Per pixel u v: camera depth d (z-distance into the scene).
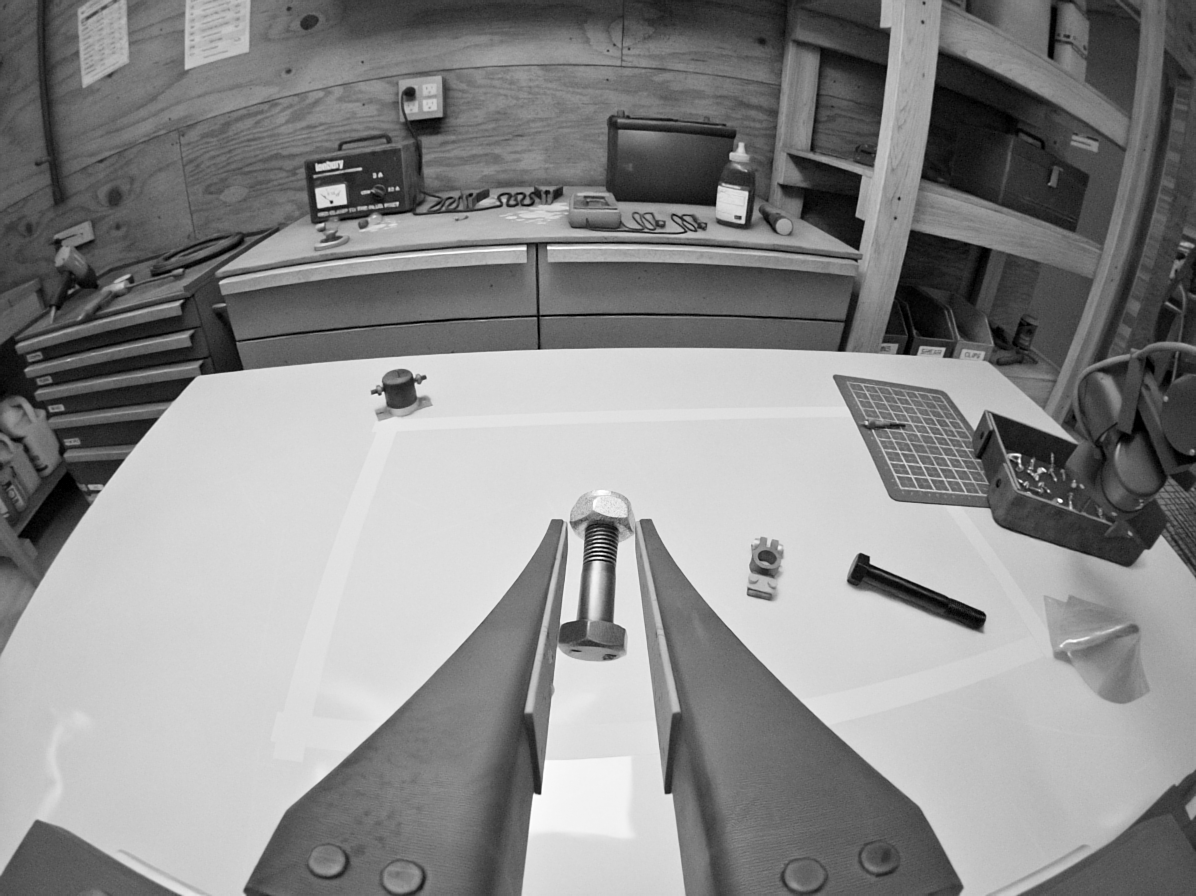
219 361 0.909
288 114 0.989
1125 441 0.266
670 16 0.970
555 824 0.279
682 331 0.907
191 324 0.819
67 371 0.802
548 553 0.122
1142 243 1.540
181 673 0.325
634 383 0.726
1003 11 0.643
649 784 0.304
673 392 0.710
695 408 0.680
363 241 0.784
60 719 0.249
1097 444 0.304
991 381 0.816
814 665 0.378
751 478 0.568
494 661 0.077
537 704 0.071
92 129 0.819
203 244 1.060
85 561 0.396
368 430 0.619
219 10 0.753
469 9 0.914
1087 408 0.300
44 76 0.624
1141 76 0.567
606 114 1.121
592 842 0.270
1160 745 0.242
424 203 1.054
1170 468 0.221
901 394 0.738
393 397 0.627
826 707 0.346
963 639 0.385
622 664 0.382
